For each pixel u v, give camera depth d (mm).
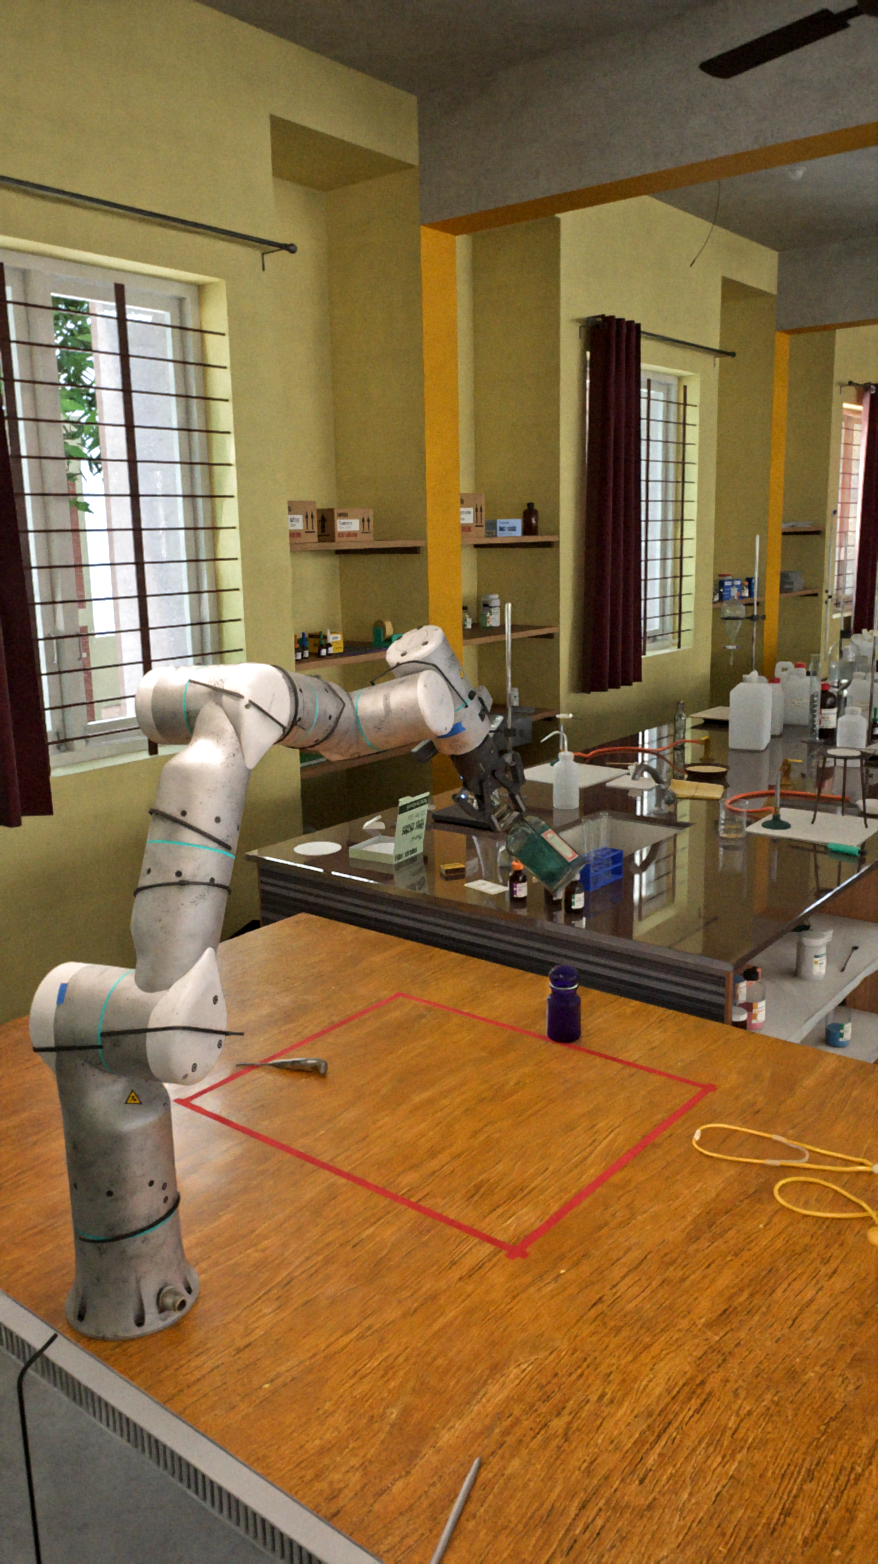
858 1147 1726
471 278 6137
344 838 3173
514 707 6272
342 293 5285
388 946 2599
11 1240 1542
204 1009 1300
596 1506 1104
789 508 9215
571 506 6145
